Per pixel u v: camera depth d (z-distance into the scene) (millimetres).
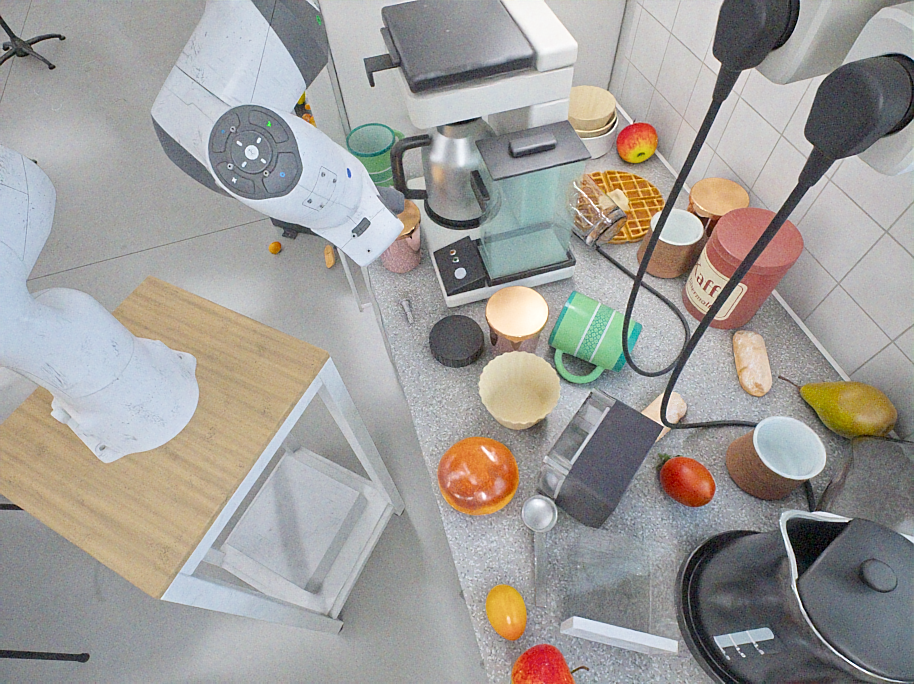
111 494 692
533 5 687
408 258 866
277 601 971
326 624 1270
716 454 690
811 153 286
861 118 248
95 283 2160
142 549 650
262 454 729
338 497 1357
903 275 614
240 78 420
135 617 1462
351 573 1362
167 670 1387
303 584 1248
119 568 640
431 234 891
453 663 1353
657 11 900
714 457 688
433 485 693
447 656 1363
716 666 551
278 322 1988
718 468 680
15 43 3112
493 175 651
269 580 1352
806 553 568
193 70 417
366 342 1913
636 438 585
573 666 573
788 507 648
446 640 1383
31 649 1435
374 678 1347
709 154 876
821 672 420
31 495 698
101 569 1538
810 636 407
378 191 598
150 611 1468
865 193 631
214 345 812
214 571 1515
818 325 757
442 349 779
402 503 1520
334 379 845
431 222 906
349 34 886
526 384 756
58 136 2747
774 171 755
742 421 705
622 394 746
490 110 676
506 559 637
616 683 563
